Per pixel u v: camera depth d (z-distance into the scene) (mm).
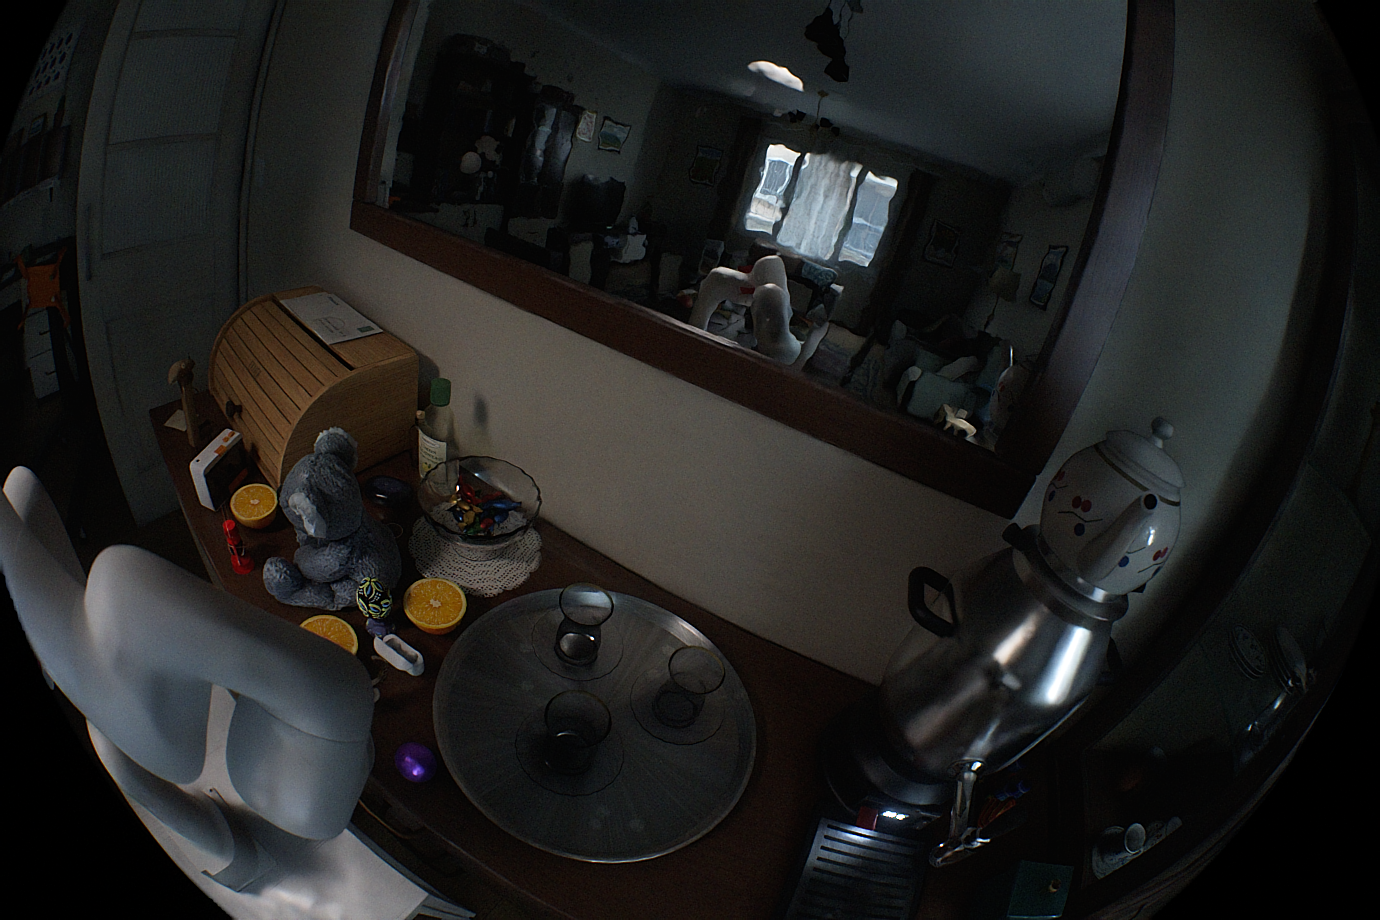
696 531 641
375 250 789
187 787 130
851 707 501
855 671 597
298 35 813
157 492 965
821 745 446
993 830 188
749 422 573
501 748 372
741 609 645
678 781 390
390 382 674
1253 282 284
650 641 566
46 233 707
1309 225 209
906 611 547
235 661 114
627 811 345
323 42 766
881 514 533
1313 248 211
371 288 818
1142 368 376
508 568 609
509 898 438
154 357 910
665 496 647
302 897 127
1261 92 206
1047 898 159
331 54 757
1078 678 251
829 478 549
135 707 53
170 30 539
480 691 426
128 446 829
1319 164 165
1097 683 278
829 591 584
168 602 99
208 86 791
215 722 273
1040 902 158
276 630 149
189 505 432
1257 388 300
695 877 287
